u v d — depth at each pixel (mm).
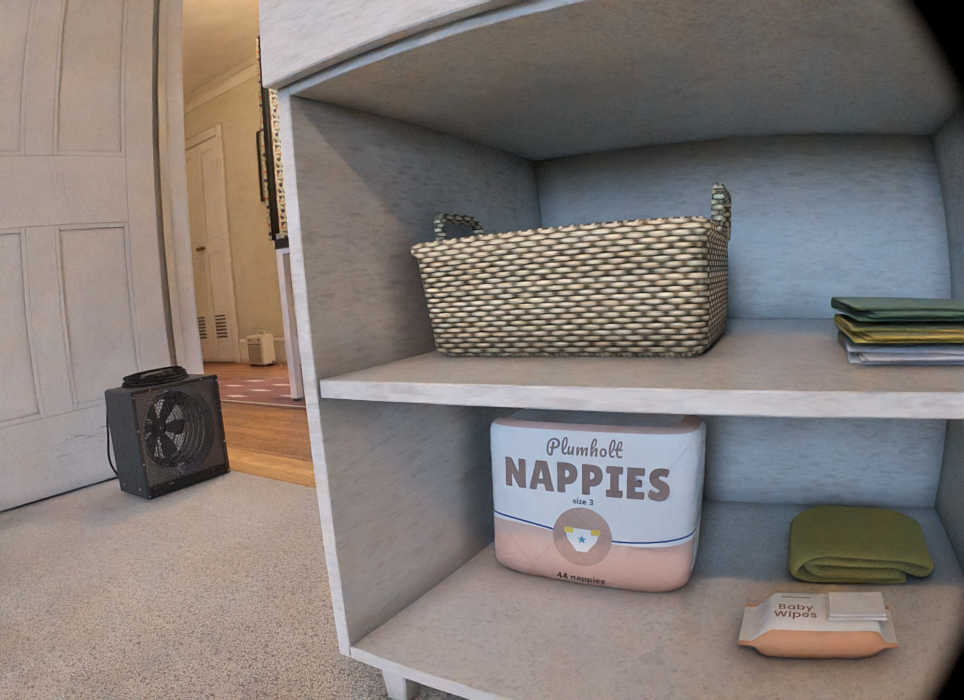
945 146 470
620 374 461
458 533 812
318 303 601
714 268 519
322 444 607
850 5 263
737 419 849
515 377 501
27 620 852
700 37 402
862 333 380
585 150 920
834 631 401
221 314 5074
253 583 1021
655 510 633
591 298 549
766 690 406
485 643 613
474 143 843
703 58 453
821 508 658
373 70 514
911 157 561
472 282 628
